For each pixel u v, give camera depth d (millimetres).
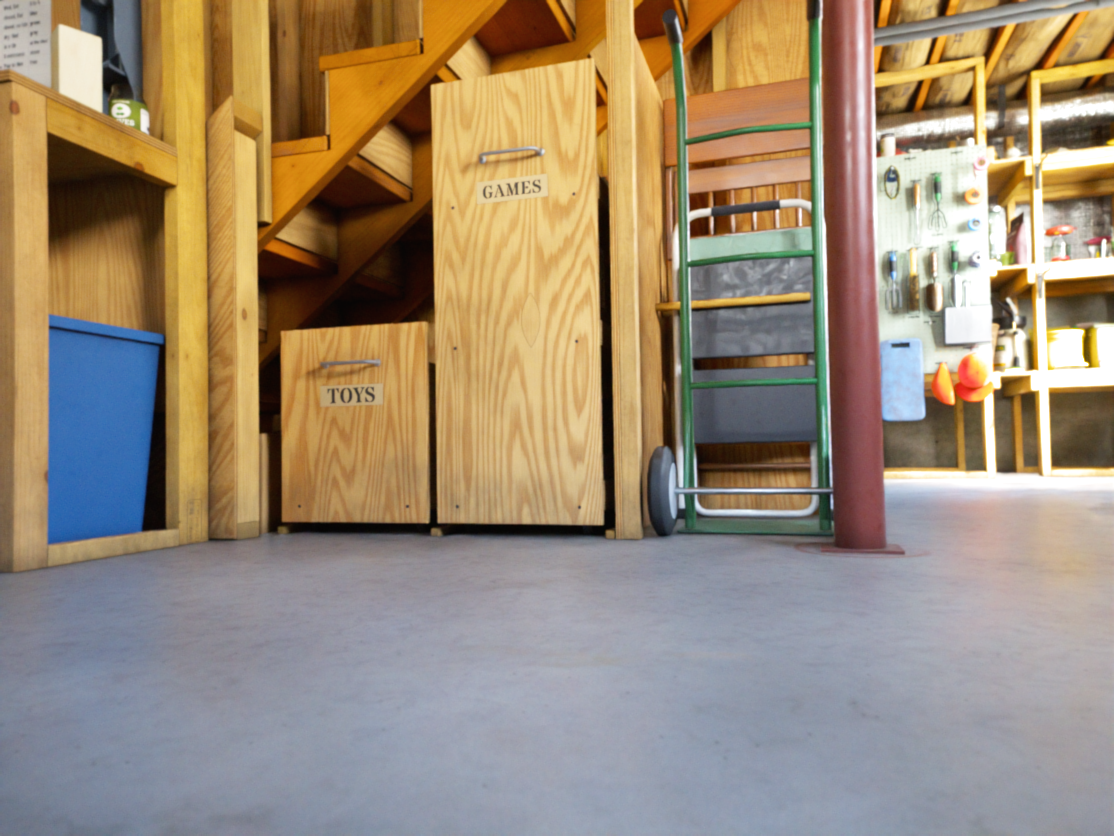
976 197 4430
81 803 472
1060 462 5201
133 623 970
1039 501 2693
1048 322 5243
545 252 1799
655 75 2628
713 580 1192
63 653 832
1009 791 466
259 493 2022
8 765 535
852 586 1128
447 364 1863
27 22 2033
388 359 1910
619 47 1774
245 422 1915
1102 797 459
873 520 1476
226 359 1887
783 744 538
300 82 3180
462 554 1539
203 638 880
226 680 715
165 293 1821
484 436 1831
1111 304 5145
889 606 987
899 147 5642
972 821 429
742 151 2271
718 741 544
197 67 1891
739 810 442
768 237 2244
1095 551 1465
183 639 878
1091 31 4355
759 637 835
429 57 1912
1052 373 4578
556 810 445
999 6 3884
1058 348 4684
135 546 1675
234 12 2045
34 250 1480
